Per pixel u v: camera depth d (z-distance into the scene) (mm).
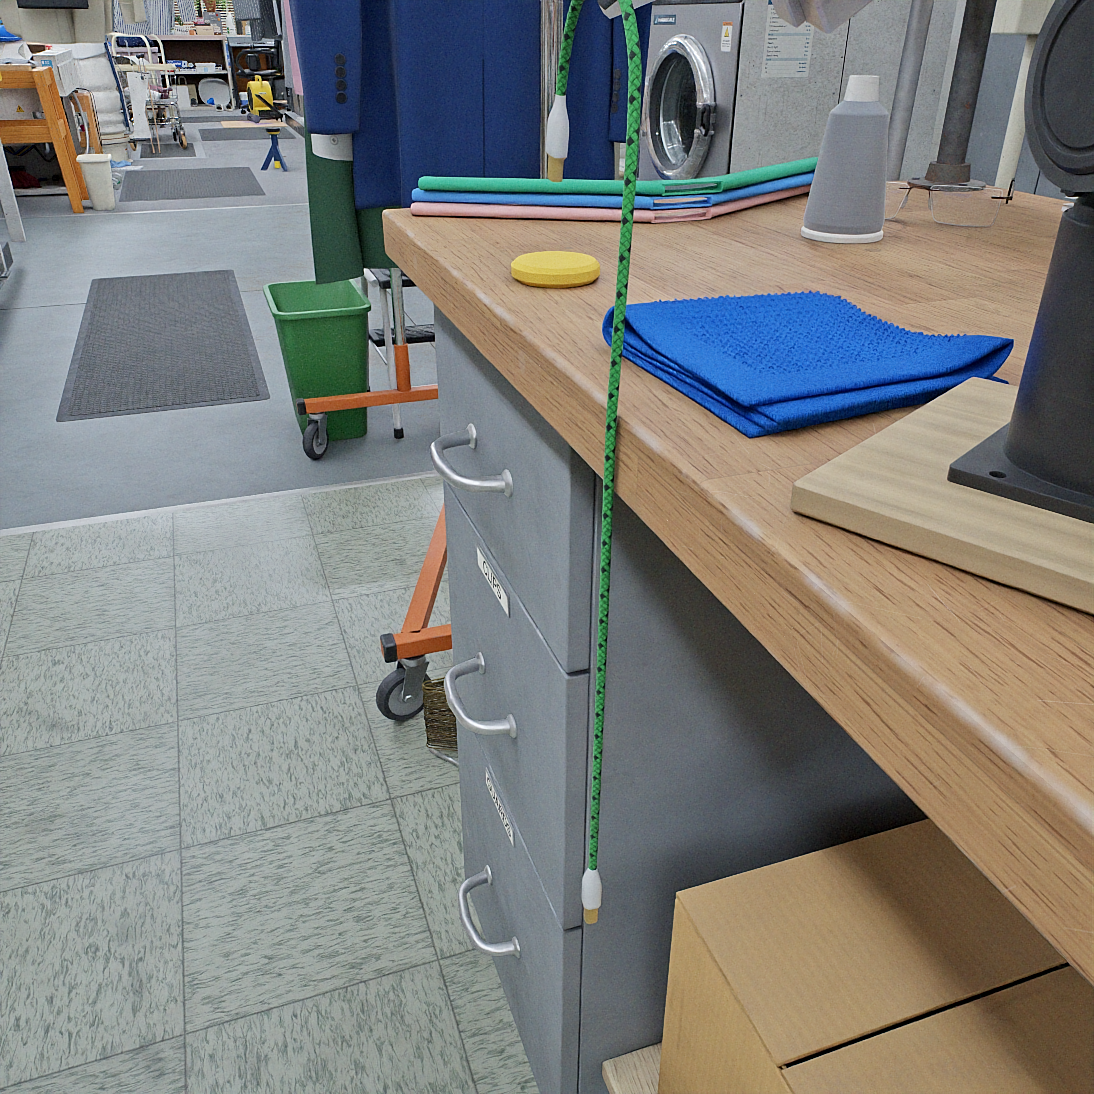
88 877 1339
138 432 2779
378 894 1313
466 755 1083
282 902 1301
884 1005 605
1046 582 276
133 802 1467
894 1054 576
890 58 3471
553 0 1201
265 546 2180
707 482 352
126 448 2675
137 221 5669
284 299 2801
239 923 1271
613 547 629
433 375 3235
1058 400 299
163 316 3842
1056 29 271
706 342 461
